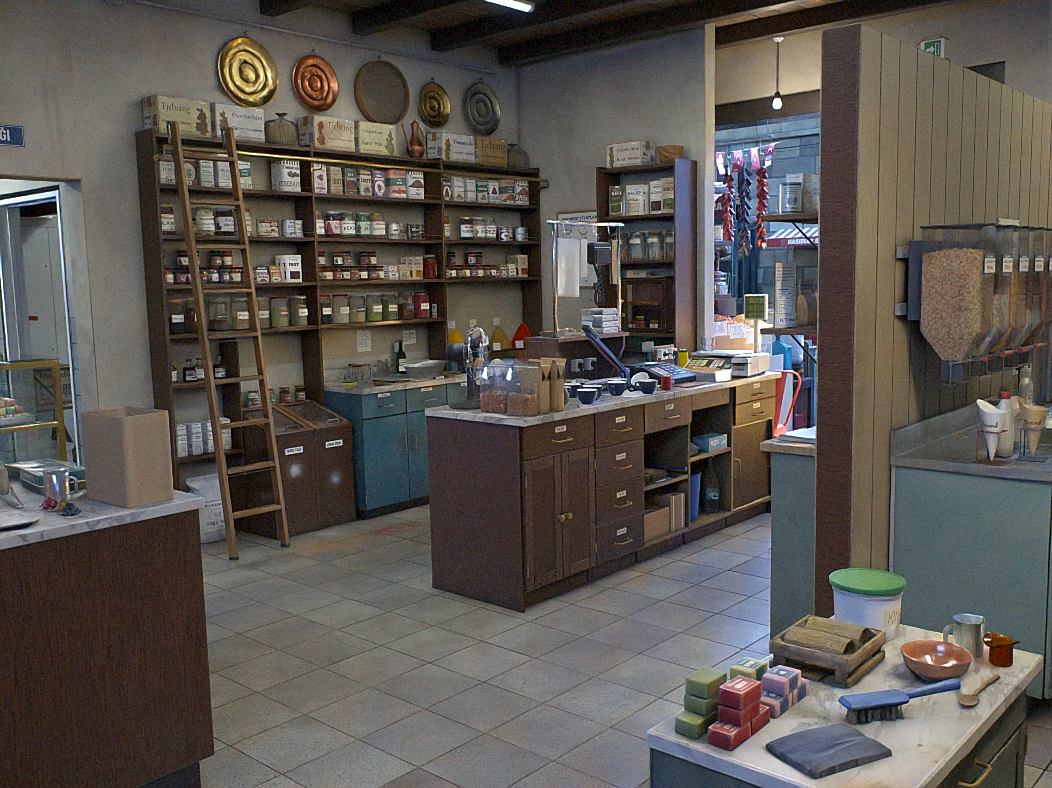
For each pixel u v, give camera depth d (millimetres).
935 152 3674
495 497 4529
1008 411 3417
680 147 6813
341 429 6153
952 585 3432
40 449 6710
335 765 3121
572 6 6279
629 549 5059
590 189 7514
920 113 3540
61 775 2649
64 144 5271
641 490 5106
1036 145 4633
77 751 2677
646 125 7119
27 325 6391
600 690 3641
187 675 2911
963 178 3918
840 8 6590
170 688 2872
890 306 3448
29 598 2556
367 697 3625
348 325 6515
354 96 6678
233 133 5613
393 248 7009
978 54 6521
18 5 5054
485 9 6581
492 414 4513
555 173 7723
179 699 2896
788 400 8003
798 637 2235
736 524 5987
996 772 2160
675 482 5536
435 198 7101
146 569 2793
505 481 4476
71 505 2692
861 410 3320
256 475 5927
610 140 7342
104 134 5427
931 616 3493
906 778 1759
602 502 4860
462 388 6811
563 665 3882
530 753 3172
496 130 7723
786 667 2094
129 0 5463
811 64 7287
